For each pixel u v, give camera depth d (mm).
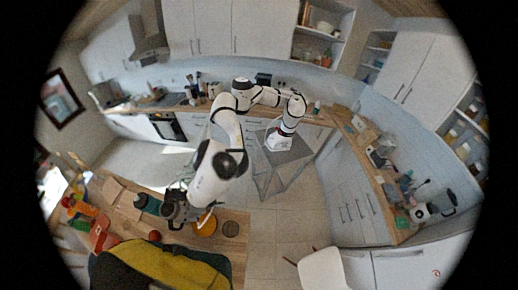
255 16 659
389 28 573
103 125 1292
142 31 662
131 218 323
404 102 543
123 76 1130
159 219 376
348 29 645
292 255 917
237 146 395
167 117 1203
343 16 648
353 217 791
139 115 1193
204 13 606
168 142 1631
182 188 1315
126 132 1491
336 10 616
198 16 619
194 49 855
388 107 902
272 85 1443
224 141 1528
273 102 587
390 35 533
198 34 748
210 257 228
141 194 276
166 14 532
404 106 548
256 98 587
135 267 84
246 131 1313
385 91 727
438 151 355
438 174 335
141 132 1473
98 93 939
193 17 617
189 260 174
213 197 252
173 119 1228
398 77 556
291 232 1101
